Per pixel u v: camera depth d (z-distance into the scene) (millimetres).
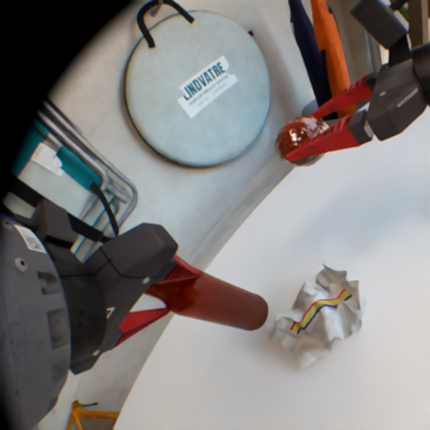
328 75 796
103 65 320
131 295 122
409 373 411
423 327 437
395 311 457
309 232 566
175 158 682
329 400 415
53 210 84
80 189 449
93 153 432
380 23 116
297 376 441
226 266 576
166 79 490
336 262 520
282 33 734
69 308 70
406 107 155
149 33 346
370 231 536
